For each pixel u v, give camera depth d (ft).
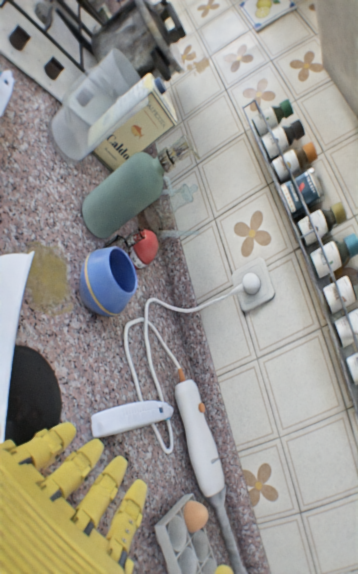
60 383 1.070
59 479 0.408
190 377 2.094
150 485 1.309
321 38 1.782
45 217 1.283
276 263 2.055
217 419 2.020
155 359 1.769
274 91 2.238
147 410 1.193
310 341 1.883
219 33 2.599
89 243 1.551
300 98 2.128
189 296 2.249
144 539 1.123
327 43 1.729
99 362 1.322
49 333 1.104
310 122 2.068
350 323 1.553
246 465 1.945
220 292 2.213
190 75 2.668
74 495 0.922
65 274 1.302
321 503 1.683
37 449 0.424
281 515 1.782
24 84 1.366
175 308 2.137
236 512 1.857
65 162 1.557
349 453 1.663
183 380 1.809
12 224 1.078
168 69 2.131
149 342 1.775
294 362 1.910
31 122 1.355
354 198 1.863
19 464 0.345
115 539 0.387
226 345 2.137
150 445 1.430
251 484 1.908
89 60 2.234
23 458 0.374
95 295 1.267
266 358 1.997
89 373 1.238
